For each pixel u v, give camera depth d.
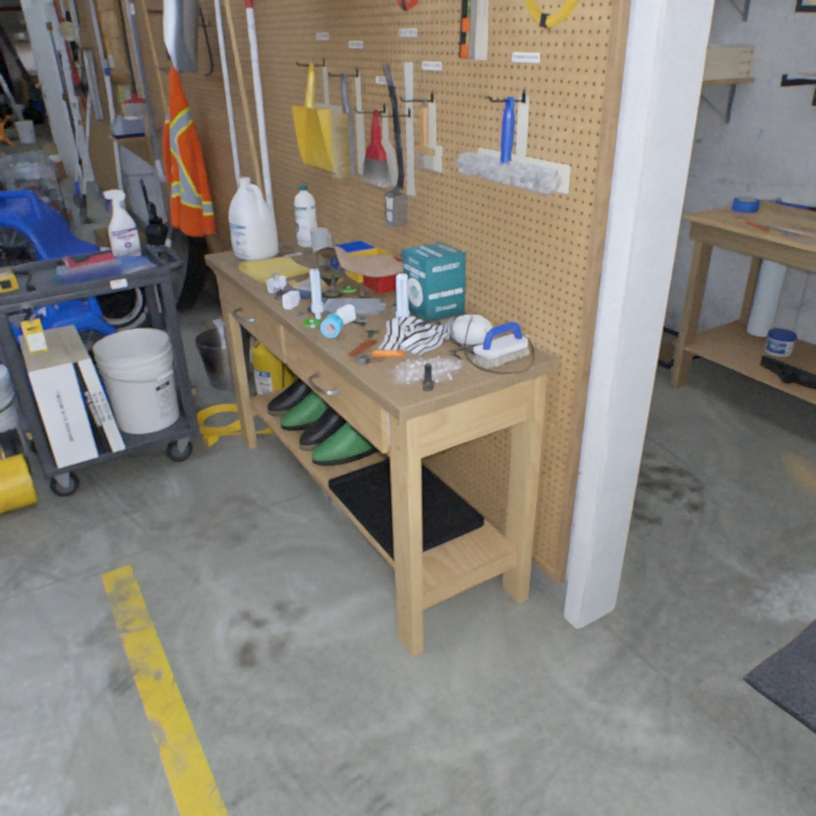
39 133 13.657
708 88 3.464
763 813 1.596
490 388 1.718
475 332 1.888
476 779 1.697
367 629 2.136
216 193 4.050
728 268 3.652
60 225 3.524
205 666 2.023
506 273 1.918
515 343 1.793
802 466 2.844
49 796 1.676
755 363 3.179
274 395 3.045
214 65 3.492
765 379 3.036
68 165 9.051
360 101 2.342
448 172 2.022
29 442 3.165
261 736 1.816
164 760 1.759
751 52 3.194
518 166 1.669
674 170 1.509
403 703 1.897
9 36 15.412
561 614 2.169
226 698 1.923
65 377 2.540
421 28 1.942
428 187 2.133
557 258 1.726
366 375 1.749
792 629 2.084
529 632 2.109
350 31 2.274
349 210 2.635
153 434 2.870
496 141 1.804
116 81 5.557
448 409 1.735
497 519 2.317
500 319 2.000
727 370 3.637
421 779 1.701
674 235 1.597
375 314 2.103
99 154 7.318
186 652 2.070
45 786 1.699
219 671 2.006
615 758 1.735
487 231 1.940
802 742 1.753
